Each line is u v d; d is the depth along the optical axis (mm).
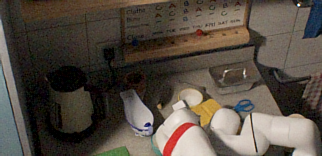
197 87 2114
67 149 1899
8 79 1354
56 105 1834
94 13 1876
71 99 1810
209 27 2040
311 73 2412
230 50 2156
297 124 1464
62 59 1983
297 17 2144
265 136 1492
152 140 1877
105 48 1985
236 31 2066
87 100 1867
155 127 1975
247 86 2084
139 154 1893
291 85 2434
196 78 2146
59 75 1828
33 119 2160
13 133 1494
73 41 1938
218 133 1530
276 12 2096
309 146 1464
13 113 1447
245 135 1496
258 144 1481
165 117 2008
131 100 1975
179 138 1454
